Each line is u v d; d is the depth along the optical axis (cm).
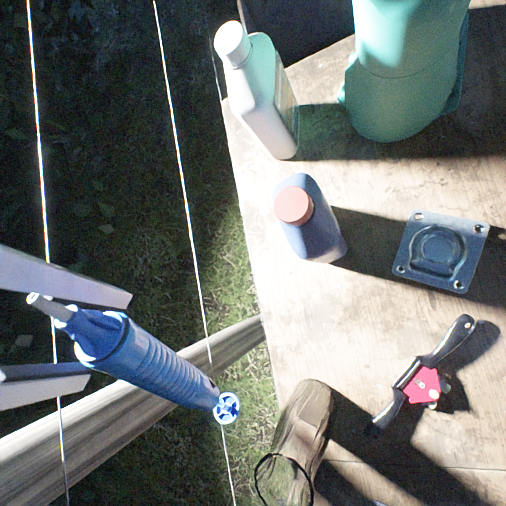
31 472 25.0
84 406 32.5
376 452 43.3
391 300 43.5
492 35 40.0
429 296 41.5
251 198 54.1
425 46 27.4
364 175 46.0
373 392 43.9
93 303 10.0
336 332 46.6
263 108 35.3
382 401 43.3
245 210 54.5
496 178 39.0
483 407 38.4
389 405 41.4
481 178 39.7
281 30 105.7
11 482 23.7
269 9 96.8
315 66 50.2
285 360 49.8
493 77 39.7
